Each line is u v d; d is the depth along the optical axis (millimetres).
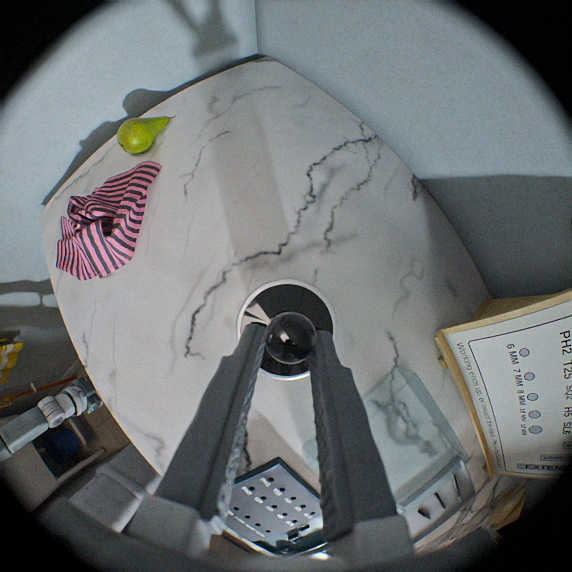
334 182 265
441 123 172
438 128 181
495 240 203
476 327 190
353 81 225
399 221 262
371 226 261
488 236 211
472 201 207
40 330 532
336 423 56
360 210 262
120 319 243
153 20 130
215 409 57
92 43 103
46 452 766
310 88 284
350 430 53
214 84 283
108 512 199
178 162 265
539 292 160
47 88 110
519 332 142
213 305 248
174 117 274
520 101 69
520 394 153
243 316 129
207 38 218
